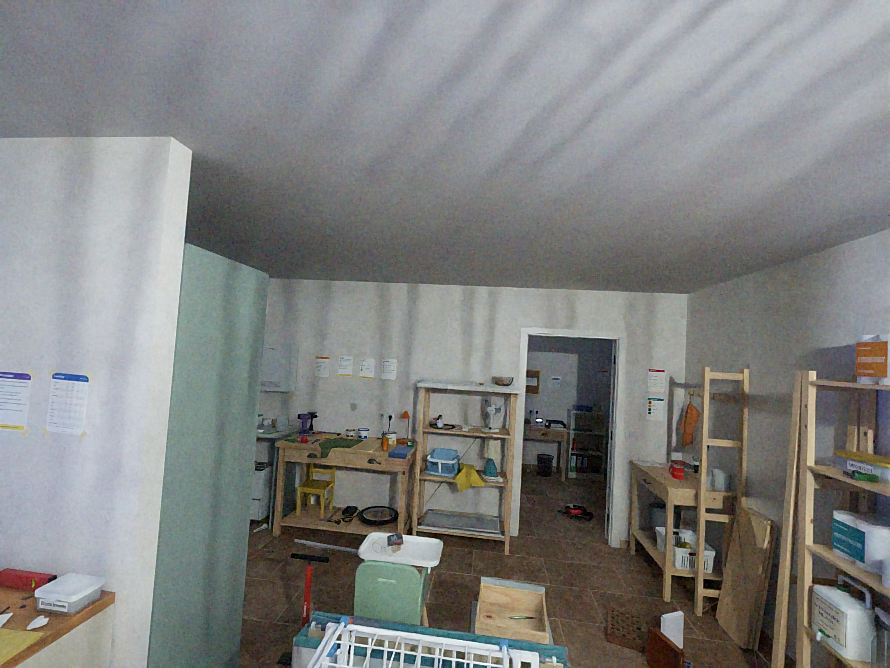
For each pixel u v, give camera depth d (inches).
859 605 66.28
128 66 41.91
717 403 125.87
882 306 74.45
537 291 155.68
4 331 57.50
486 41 35.78
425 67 39.47
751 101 41.58
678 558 117.23
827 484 74.98
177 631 62.25
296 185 70.20
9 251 58.06
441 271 134.80
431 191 69.33
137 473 53.95
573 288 151.24
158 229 55.39
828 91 39.47
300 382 165.22
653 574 129.75
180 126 53.07
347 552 131.51
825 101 40.92
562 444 246.39
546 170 59.23
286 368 158.58
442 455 153.10
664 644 86.11
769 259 98.03
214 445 68.44
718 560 120.86
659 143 50.36
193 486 63.99
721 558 119.43
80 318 56.15
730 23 32.45
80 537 54.48
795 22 32.00
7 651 41.60
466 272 134.02
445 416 157.49
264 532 142.79
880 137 46.41
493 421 155.21
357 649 56.12
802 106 41.89
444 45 36.53
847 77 37.50
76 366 55.85
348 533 145.90
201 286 63.34
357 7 33.03
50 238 57.36
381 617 69.50
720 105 42.50
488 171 60.65
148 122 52.56
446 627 98.55
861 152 49.69
